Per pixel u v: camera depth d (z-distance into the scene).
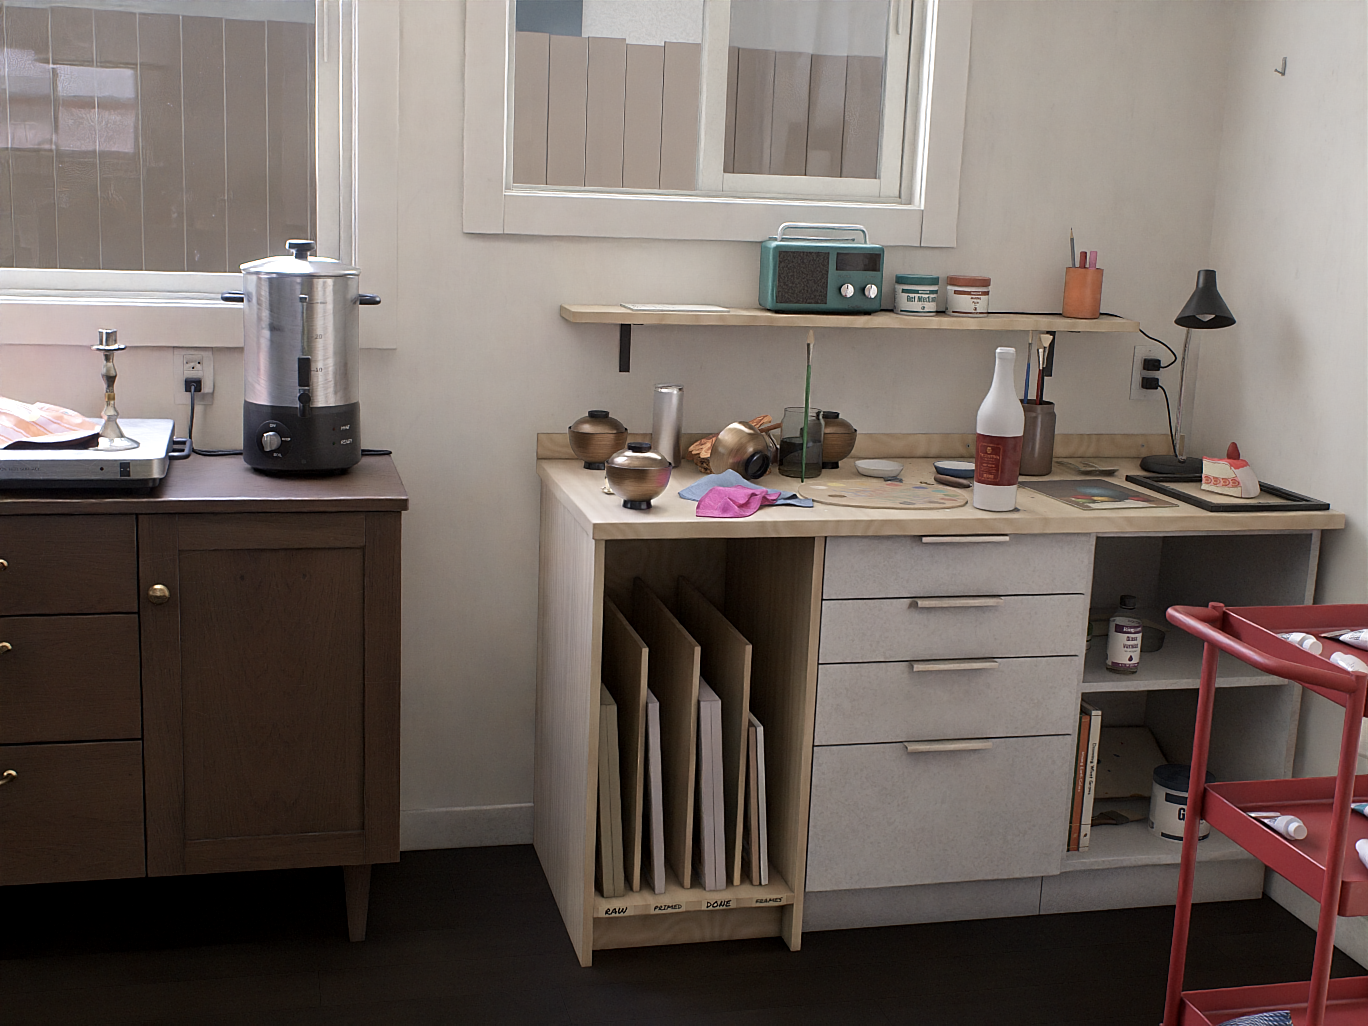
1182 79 3.487
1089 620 3.579
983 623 3.015
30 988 2.814
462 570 3.341
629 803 3.036
